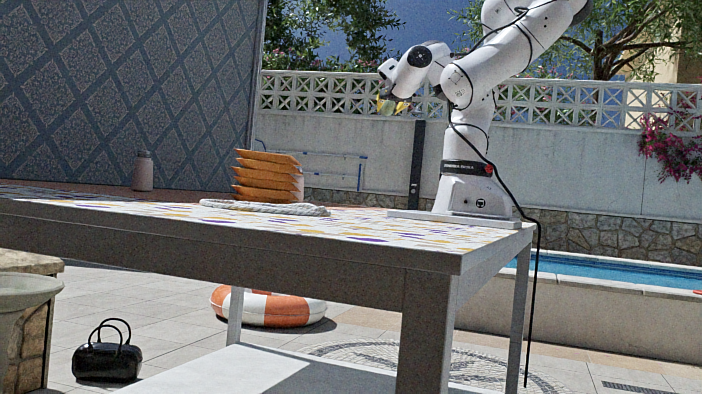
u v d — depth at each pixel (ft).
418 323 1.987
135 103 6.739
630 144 26.363
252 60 9.102
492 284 15.197
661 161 25.980
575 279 14.785
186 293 16.612
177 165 7.575
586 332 14.515
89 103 6.092
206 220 2.362
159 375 7.213
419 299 1.988
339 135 30.348
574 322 14.601
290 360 8.371
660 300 14.056
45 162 5.640
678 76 38.698
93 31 6.054
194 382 7.084
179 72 7.442
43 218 2.497
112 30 6.302
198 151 7.981
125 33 6.488
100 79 6.205
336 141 30.387
